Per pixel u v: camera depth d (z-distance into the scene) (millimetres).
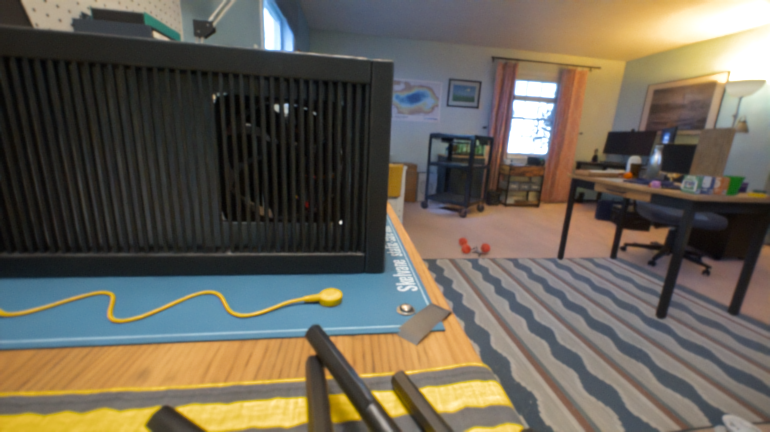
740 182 1570
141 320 204
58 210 244
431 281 288
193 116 241
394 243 381
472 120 4795
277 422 138
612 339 1506
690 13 3129
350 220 286
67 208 243
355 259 287
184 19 1074
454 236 3041
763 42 3281
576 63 4824
